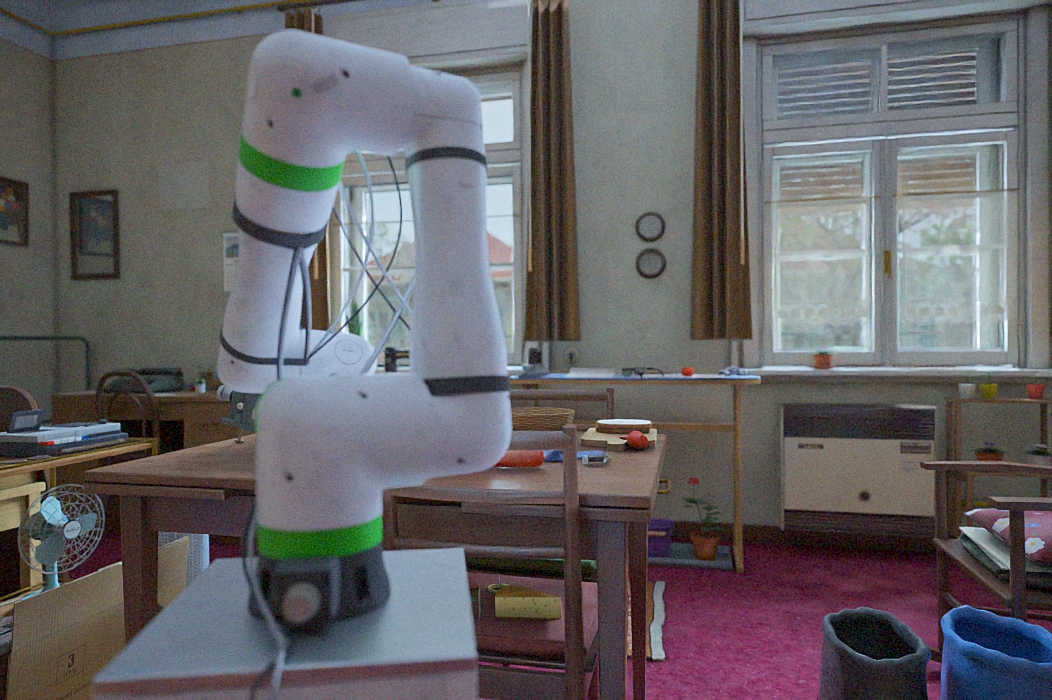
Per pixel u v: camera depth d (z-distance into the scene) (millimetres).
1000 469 2073
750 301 3277
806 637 2378
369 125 818
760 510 3487
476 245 872
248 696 617
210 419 3498
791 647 2302
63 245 4480
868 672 1377
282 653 627
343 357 1068
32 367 4331
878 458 3134
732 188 3278
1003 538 1826
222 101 4192
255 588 704
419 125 857
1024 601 1625
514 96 3801
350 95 790
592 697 1711
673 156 3569
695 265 3311
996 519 1885
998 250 3239
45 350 4419
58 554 2111
